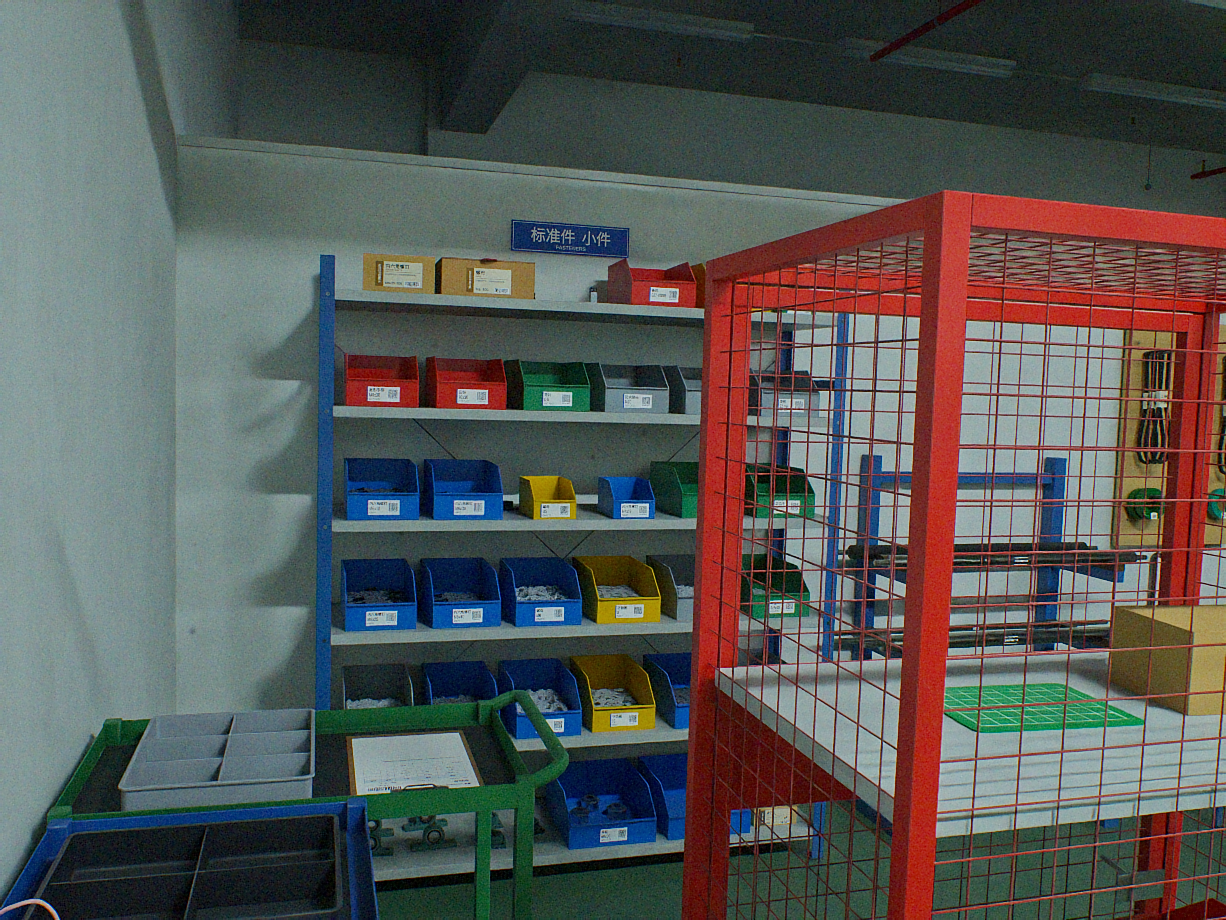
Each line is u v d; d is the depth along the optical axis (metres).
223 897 1.374
